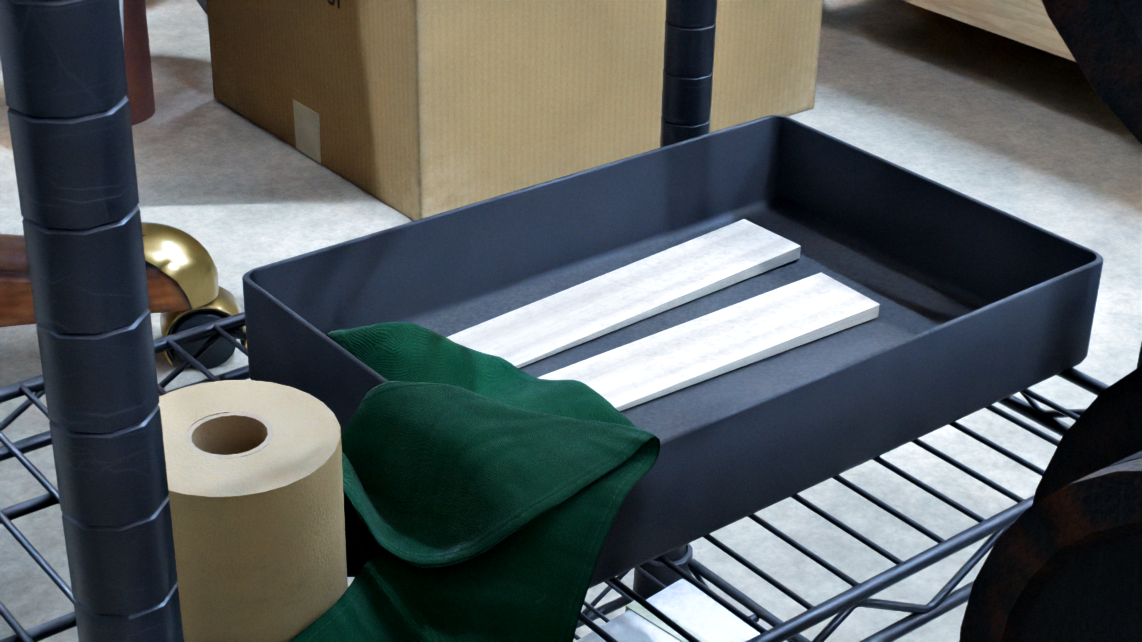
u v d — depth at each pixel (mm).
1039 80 2083
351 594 605
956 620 1200
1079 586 431
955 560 1259
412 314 804
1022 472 1359
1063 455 521
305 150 1849
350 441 663
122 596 438
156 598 444
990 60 2138
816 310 808
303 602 585
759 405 658
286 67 1831
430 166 1691
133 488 427
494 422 633
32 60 375
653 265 846
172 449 577
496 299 826
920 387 717
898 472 714
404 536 624
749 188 910
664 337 787
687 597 957
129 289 406
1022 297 738
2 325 1397
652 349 778
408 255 790
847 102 2011
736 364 771
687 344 782
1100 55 365
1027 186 1820
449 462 623
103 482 423
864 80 2072
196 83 2026
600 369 764
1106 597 425
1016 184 1824
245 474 565
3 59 381
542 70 1729
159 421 430
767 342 783
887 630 669
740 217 908
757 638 620
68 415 415
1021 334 748
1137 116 362
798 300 816
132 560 435
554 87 1748
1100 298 1609
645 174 861
